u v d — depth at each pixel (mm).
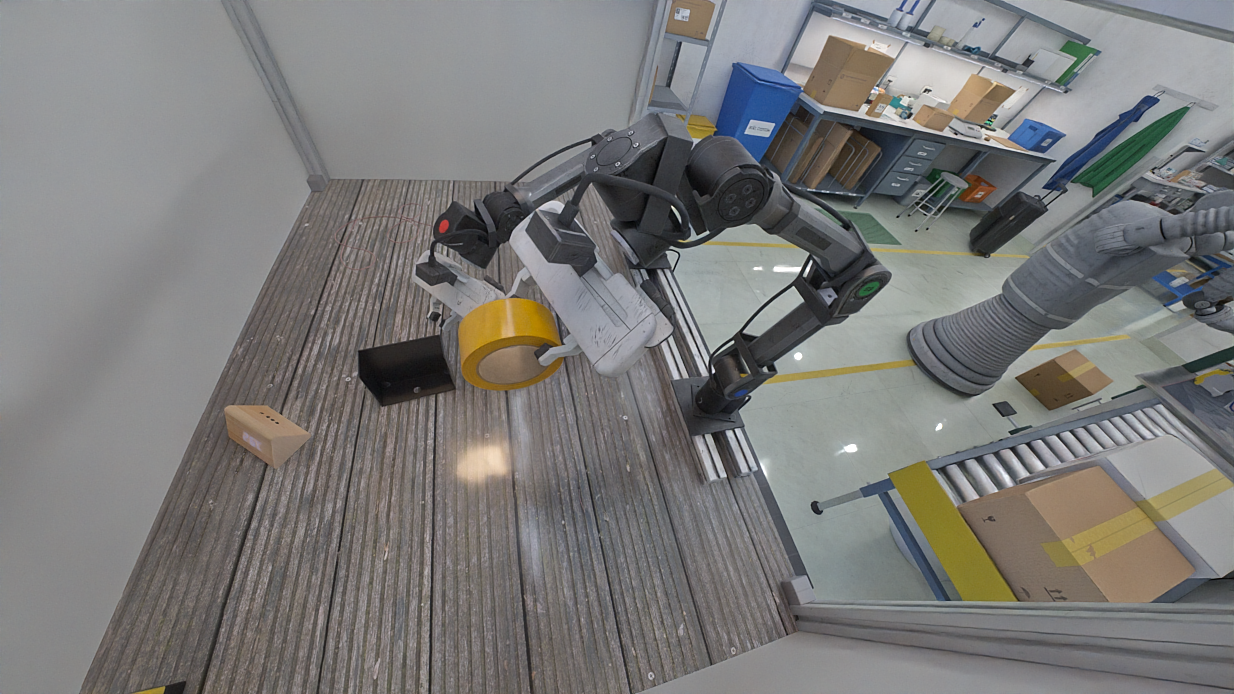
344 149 1030
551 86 1021
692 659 529
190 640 439
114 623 433
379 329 788
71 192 430
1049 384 2232
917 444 1879
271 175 851
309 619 477
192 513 522
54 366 403
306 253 884
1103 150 3269
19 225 378
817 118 2697
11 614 344
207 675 423
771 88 2631
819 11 2577
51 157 410
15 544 354
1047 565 671
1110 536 668
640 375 839
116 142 489
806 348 2177
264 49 782
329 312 790
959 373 2093
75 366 424
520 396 753
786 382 1979
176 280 577
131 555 468
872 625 450
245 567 496
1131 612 246
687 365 882
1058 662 271
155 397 526
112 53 486
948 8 2821
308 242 908
